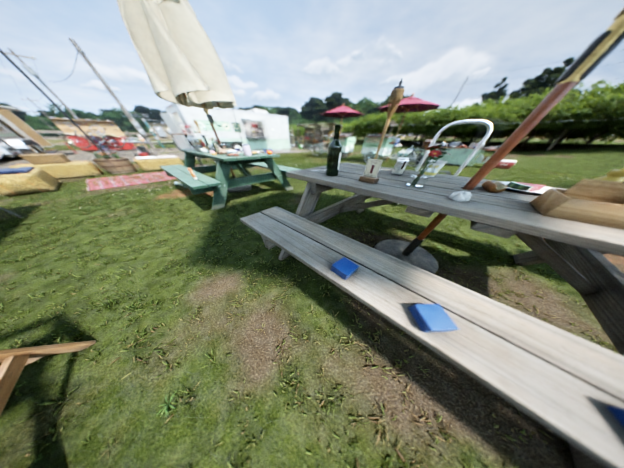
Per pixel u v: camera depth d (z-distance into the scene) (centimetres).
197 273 99.0
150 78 134.4
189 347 64.3
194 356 61.7
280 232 75.7
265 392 53.3
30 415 48.1
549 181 350.9
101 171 342.9
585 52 37.1
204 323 72.6
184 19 123.2
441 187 68.0
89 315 74.9
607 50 35.4
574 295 89.3
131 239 130.0
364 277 51.9
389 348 65.1
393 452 43.5
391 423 47.9
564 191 42.8
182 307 79.2
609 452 23.3
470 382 56.4
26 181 213.3
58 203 194.3
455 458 42.8
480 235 142.5
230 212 179.5
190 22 125.1
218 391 53.3
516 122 592.7
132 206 189.9
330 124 1205.7
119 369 57.9
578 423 25.6
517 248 127.8
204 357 61.4
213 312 77.2
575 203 38.9
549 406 27.2
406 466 41.3
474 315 41.2
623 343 46.3
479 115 691.4
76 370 57.4
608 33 34.4
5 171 208.4
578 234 34.9
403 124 839.3
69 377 55.8
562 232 36.0
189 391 53.0
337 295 86.7
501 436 46.1
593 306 57.6
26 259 107.4
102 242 125.7
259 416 48.7
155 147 1101.0
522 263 107.3
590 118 498.4
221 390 53.5
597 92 502.3
